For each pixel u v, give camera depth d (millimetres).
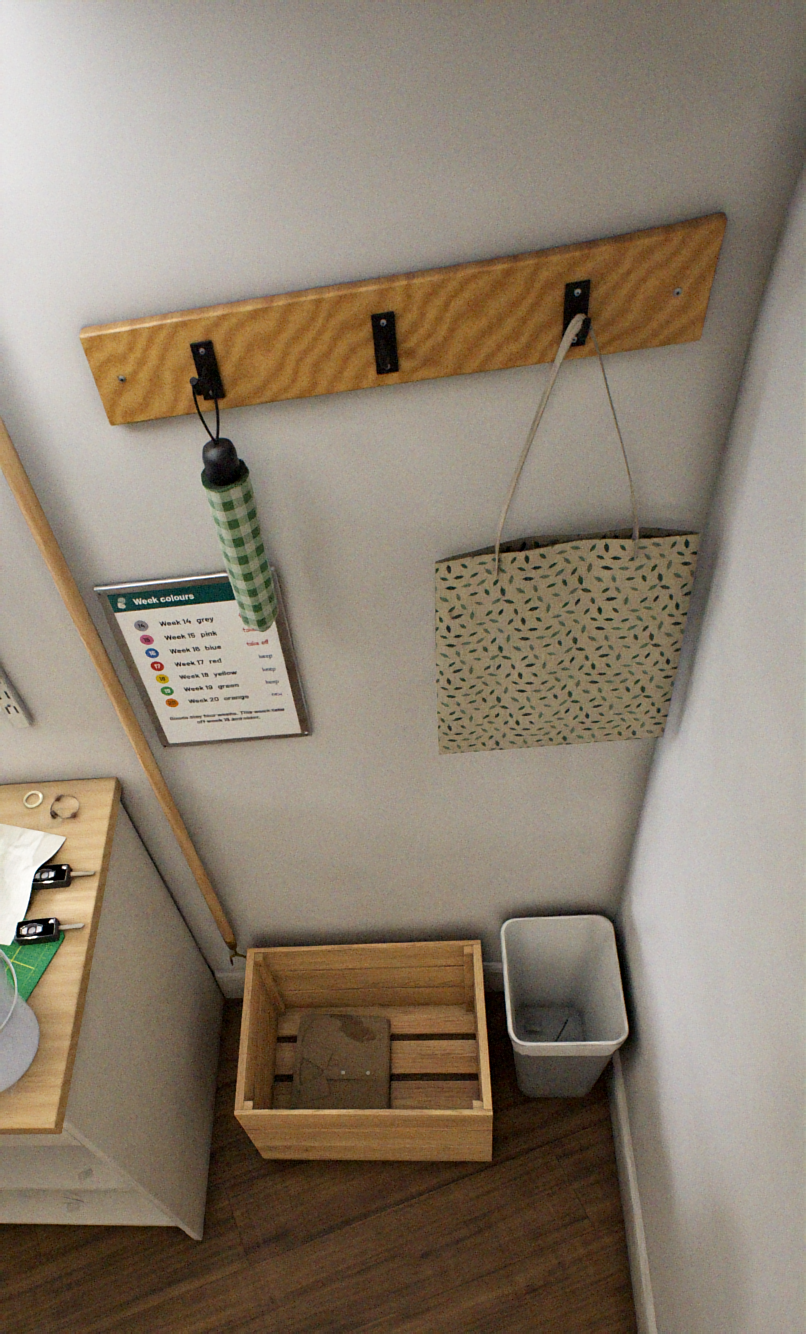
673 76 786
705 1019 1242
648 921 1576
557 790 1563
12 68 801
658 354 957
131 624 1296
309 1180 2038
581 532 1141
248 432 1057
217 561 1209
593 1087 2027
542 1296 1840
